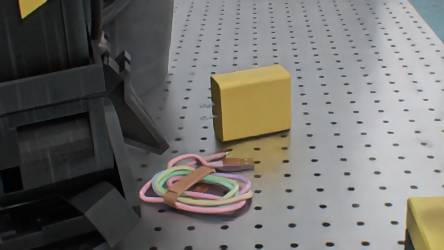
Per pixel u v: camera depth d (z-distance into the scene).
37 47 0.327
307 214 0.520
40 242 0.357
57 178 0.360
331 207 0.528
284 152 0.616
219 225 0.512
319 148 0.620
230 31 0.961
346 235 0.493
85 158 0.361
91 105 0.348
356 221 0.509
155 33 0.740
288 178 0.572
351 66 0.811
